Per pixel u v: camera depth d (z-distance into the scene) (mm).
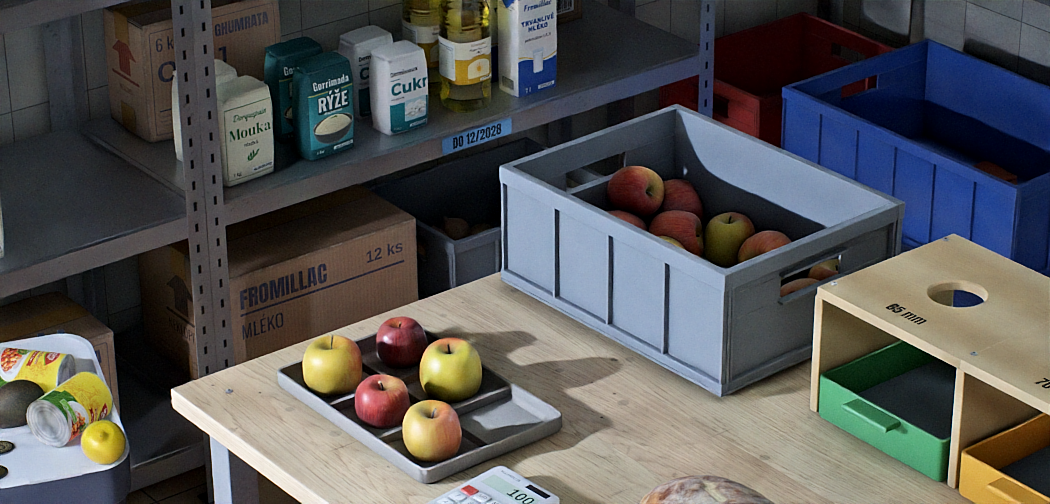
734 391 3055
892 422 2882
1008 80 5053
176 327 4597
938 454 2851
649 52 4818
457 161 5022
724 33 5498
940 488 2857
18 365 3785
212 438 3094
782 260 3007
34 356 3793
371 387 2966
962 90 5162
